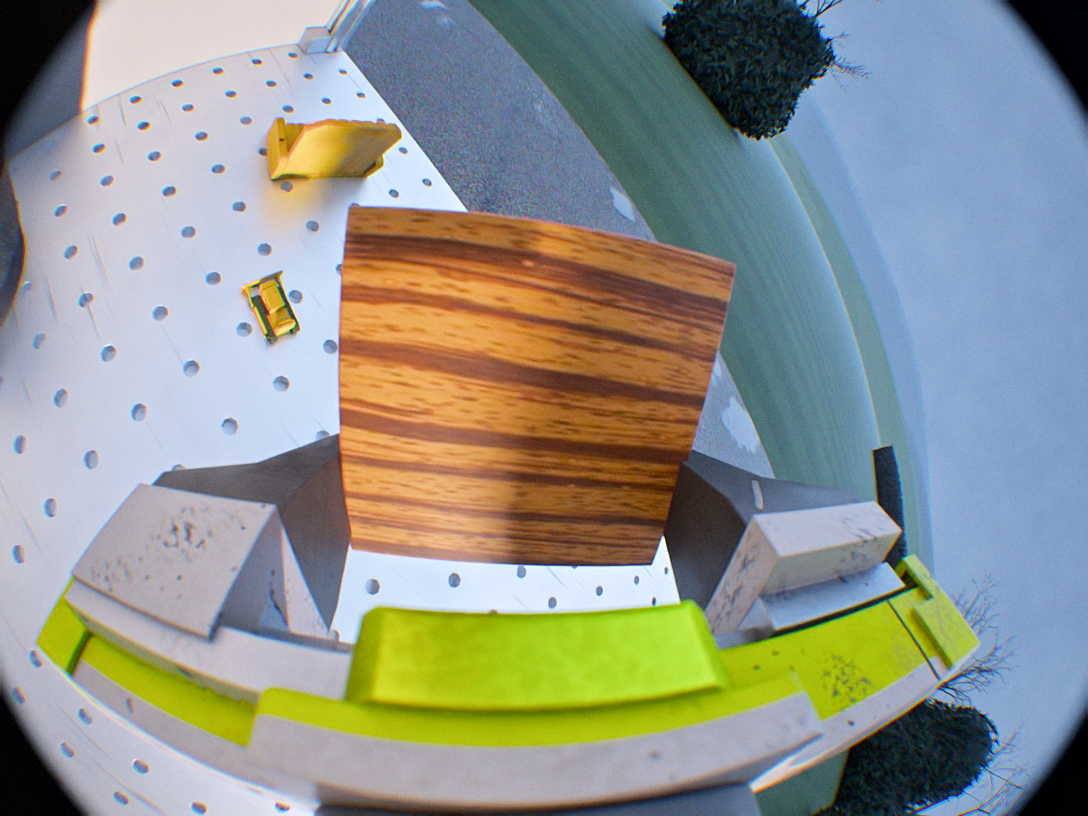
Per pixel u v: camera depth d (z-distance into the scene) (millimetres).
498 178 1791
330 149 261
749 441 3254
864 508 71
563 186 2174
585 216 2247
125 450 165
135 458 169
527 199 1905
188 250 213
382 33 1441
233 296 239
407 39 1563
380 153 301
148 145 174
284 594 58
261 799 145
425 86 1584
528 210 1887
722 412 2939
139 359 180
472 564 337
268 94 265
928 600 56
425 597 299
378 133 263
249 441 234
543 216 1960
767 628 59
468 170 1660
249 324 248
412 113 1492
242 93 242
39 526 98
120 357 168
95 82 90
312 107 303
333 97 322
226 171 236
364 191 338
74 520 123
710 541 83
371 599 268
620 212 2589
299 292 281
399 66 1487
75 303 138
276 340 255
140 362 180
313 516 73
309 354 279
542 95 2356
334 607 80
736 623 69
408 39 1568
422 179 391
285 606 57
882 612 58
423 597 298
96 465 151
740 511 74
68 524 119
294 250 280
